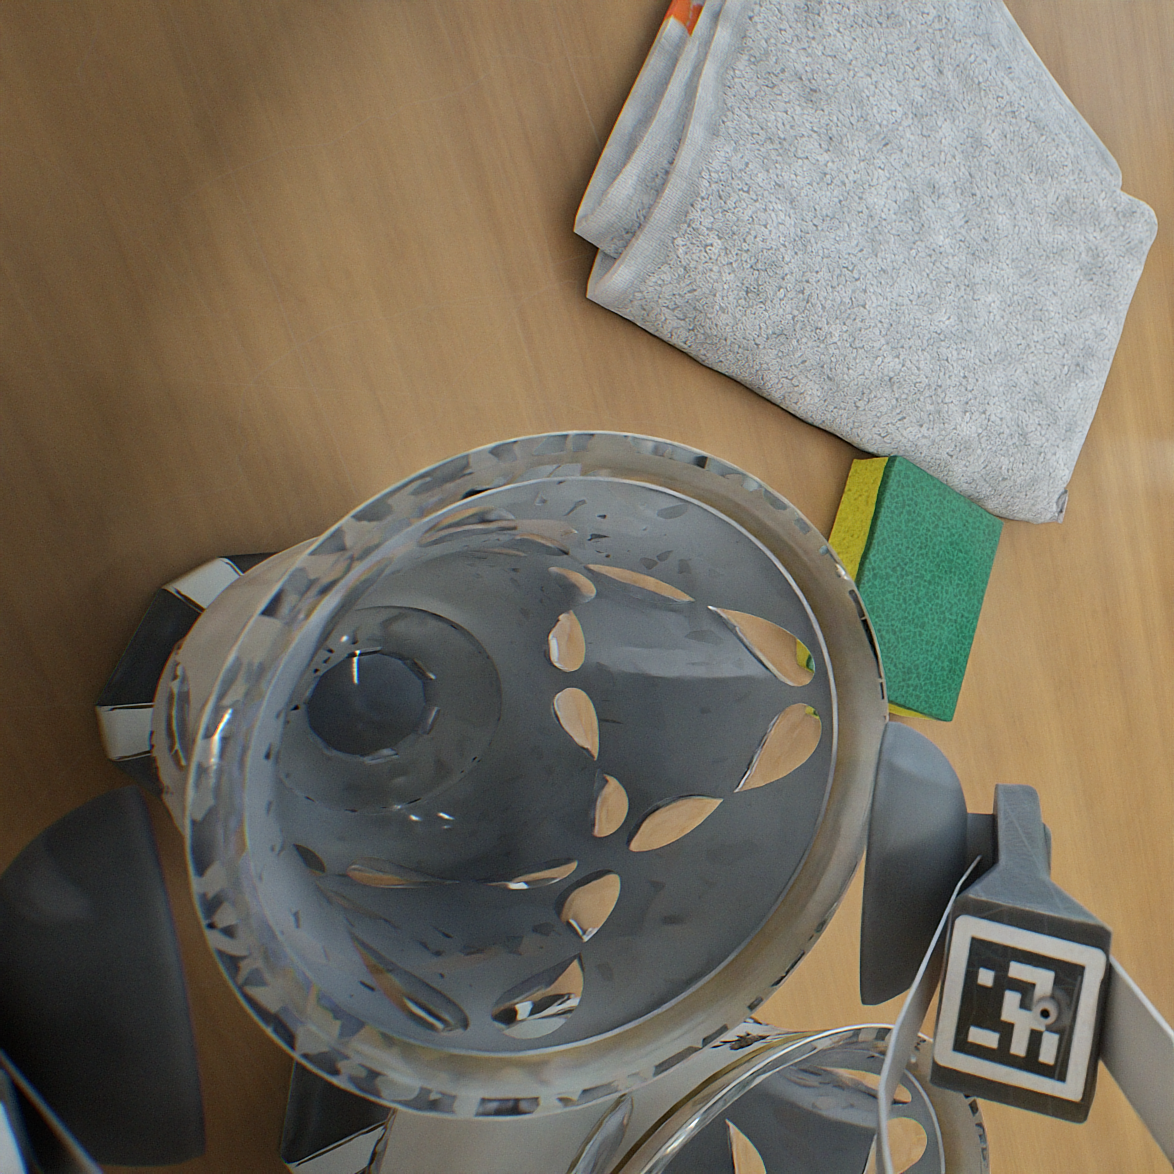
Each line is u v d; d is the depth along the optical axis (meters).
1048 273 0.364
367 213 0.217
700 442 0.284
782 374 0.288
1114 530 0.458
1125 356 0.464
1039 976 0.108
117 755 0.179
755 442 0.299
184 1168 0.194
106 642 0.184
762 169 0.265
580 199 0.255
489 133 0.237
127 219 0.186
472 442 0.235
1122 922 0.468
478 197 0.236
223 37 0.197
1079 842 0.439
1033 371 0.354
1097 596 0.448
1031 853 0.121
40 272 0.177
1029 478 0.356
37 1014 0.085
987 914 0.109
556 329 0.251
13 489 0.175
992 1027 0.109
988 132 0.336
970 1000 0.110
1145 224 0.394
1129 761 0.471
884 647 0.312
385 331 0.220
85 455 0.182
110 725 0.179
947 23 0.313
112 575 0.185
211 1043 0.197
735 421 0.293
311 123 0.209
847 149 0.286
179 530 0.193
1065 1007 0.107
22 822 0.176
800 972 0.315
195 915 0.195
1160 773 0.494
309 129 0.209
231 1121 0.200
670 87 0.257
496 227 0.239
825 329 0.287
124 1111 0.088
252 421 0.202
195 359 0.194
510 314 0.242
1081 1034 0.107
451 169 0.231
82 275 0.181
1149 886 0.487
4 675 0.174
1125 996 0.105
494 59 0.238
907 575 0.320
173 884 0.193
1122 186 0.460
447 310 0.230
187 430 0.193
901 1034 0.100
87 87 0.182
